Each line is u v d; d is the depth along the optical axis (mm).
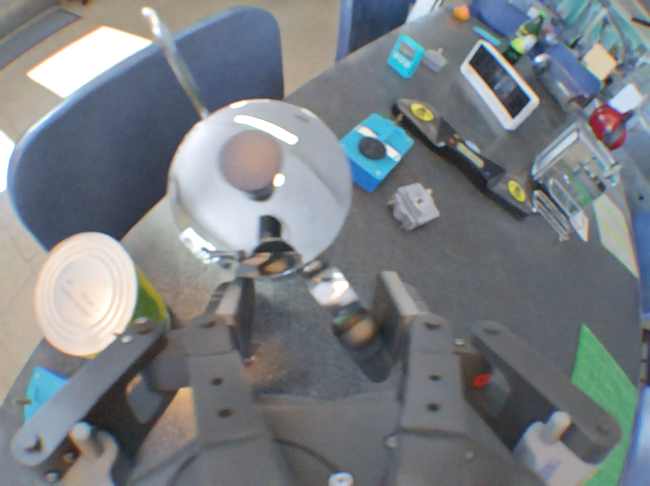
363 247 331
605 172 352
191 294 258
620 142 701
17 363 620
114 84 253
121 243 255
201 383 55
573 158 414
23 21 1205
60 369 187
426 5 3059
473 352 83
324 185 100
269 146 78
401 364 98
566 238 444
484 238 393
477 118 536
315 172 99
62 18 1355
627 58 1253
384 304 116
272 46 422
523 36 689
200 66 352
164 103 335
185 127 392
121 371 59
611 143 665
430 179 409
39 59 1147
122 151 306
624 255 548
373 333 108
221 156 77
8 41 1122
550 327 365
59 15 1366
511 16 1440
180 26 1561
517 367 68
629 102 1368
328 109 413
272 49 426
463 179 433
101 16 1455
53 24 1305
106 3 1545
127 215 352
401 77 515
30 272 764
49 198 218
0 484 100
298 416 57
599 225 546
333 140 104
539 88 811
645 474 270
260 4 1921
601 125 717
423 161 422
